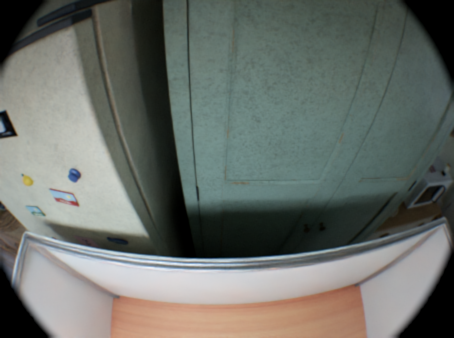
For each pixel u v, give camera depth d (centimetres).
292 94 42.4
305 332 79.5
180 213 102.2
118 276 55.7
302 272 52.8
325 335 76.6
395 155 55.4
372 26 29.0
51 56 17.7
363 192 67.4
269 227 82.9
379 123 45.5
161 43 55.2
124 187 36.7
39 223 50.7
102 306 75.0
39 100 21.8
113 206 40.4
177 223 93.0
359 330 74.4
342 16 28.9
